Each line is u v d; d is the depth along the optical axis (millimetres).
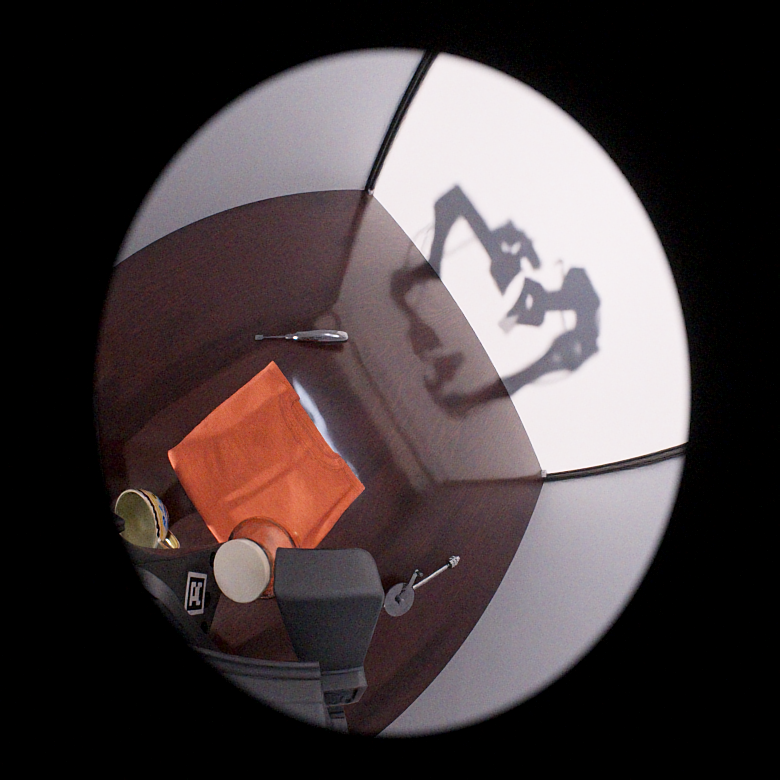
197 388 276
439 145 402
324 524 312
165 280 269
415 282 588
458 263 578
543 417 573
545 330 468
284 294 398
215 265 336
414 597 338
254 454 293
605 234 245
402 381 468
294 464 321
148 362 230
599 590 213
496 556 452
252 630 199
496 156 328
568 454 537
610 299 297
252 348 342
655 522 191
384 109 367
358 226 561
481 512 468
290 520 287
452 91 273
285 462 315
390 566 342
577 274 340
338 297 456
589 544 318
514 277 472
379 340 472
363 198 625
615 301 289
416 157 468
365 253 536
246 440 292
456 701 204
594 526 341
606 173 173
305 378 375
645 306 230
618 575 199
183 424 249
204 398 279
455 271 599
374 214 616
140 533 144
